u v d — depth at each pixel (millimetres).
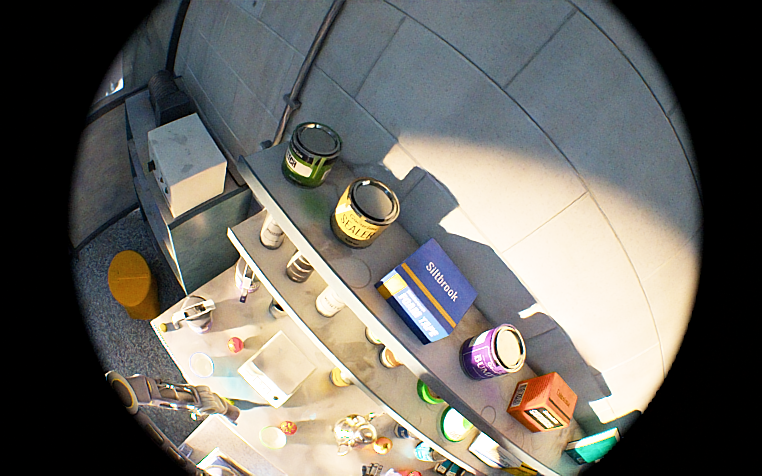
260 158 564
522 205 483
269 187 540
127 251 1202
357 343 750
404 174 602
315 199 580
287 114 691
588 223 417
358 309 509
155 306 1372
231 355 909
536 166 438
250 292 1081
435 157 543
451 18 394
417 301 484
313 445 851
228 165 958
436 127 514
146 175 748
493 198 511
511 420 506
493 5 343
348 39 521
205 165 732
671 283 323
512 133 438
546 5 291
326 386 1028
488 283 598
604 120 330
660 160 283
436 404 746
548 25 310
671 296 326
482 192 519
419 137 543
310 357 1067
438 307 489
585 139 366
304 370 971
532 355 606
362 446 843
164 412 1074
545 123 396
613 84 292
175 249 821
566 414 444
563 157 405
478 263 591
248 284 952
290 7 551
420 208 617
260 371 888
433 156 545
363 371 711
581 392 551
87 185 979
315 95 640
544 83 366
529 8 312
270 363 922
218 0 677
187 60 964
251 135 864
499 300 599
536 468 459
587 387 534
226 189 907
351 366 704
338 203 551
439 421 708
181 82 1023
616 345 449
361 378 697
